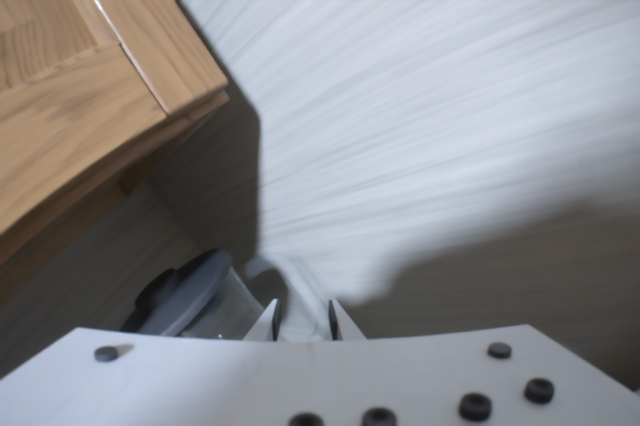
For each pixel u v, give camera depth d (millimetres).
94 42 155
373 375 67
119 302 399
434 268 282
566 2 123
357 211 286
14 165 114
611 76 131
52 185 127
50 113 129
